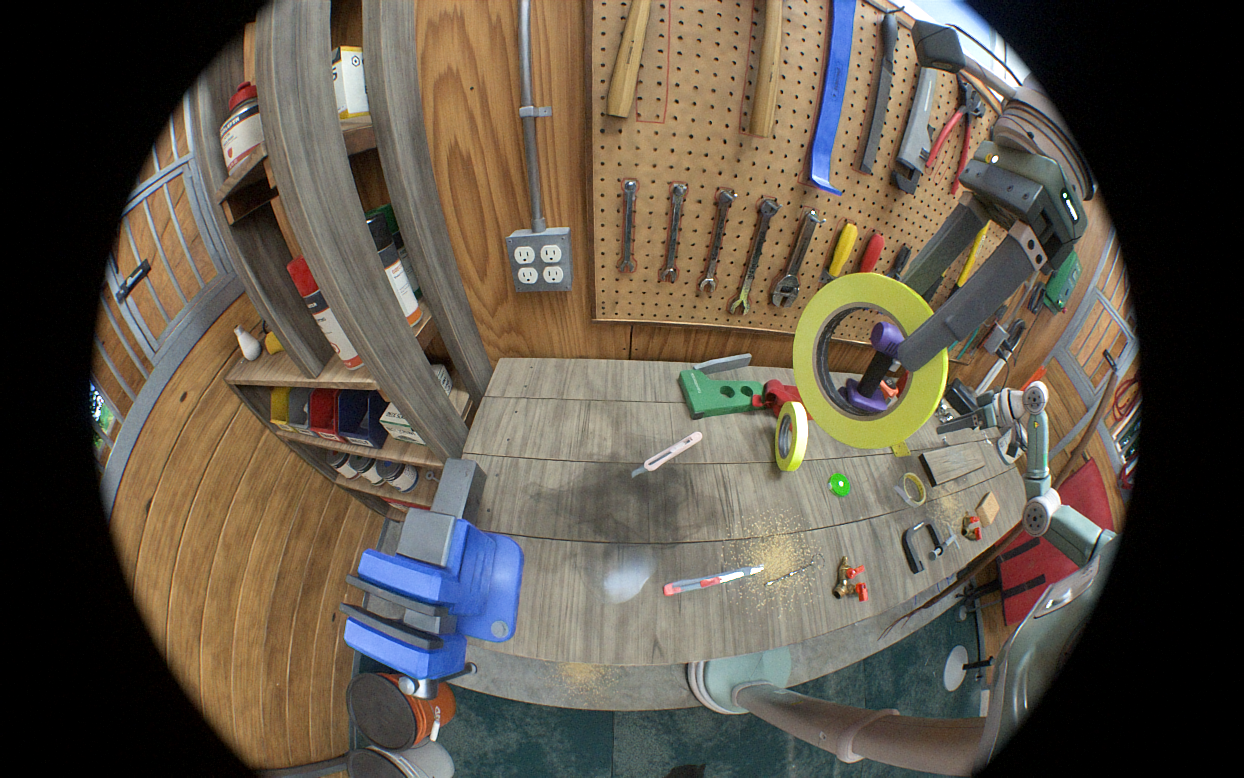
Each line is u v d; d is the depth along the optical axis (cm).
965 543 32.0
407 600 16.6
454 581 21.1
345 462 77.1
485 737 59.0
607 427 55.1
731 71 23.1
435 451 50.5
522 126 32.1
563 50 23.1
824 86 20.8
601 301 54.6
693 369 61.5
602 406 58.4
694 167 35.2
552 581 36.9
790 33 15.9
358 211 23.3
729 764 51.5
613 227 43.5
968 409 52.9
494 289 55.0
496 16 17.0
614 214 41.8
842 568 34.5
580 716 70.9
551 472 48.7
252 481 46.2
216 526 27.7
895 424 13.7
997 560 54.5
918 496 42.2
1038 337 40.4
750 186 36.4
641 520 43.6
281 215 32.6
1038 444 14.5
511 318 60.7
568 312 59.5
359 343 29.6
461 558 24.2
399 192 30.8
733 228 42.2
